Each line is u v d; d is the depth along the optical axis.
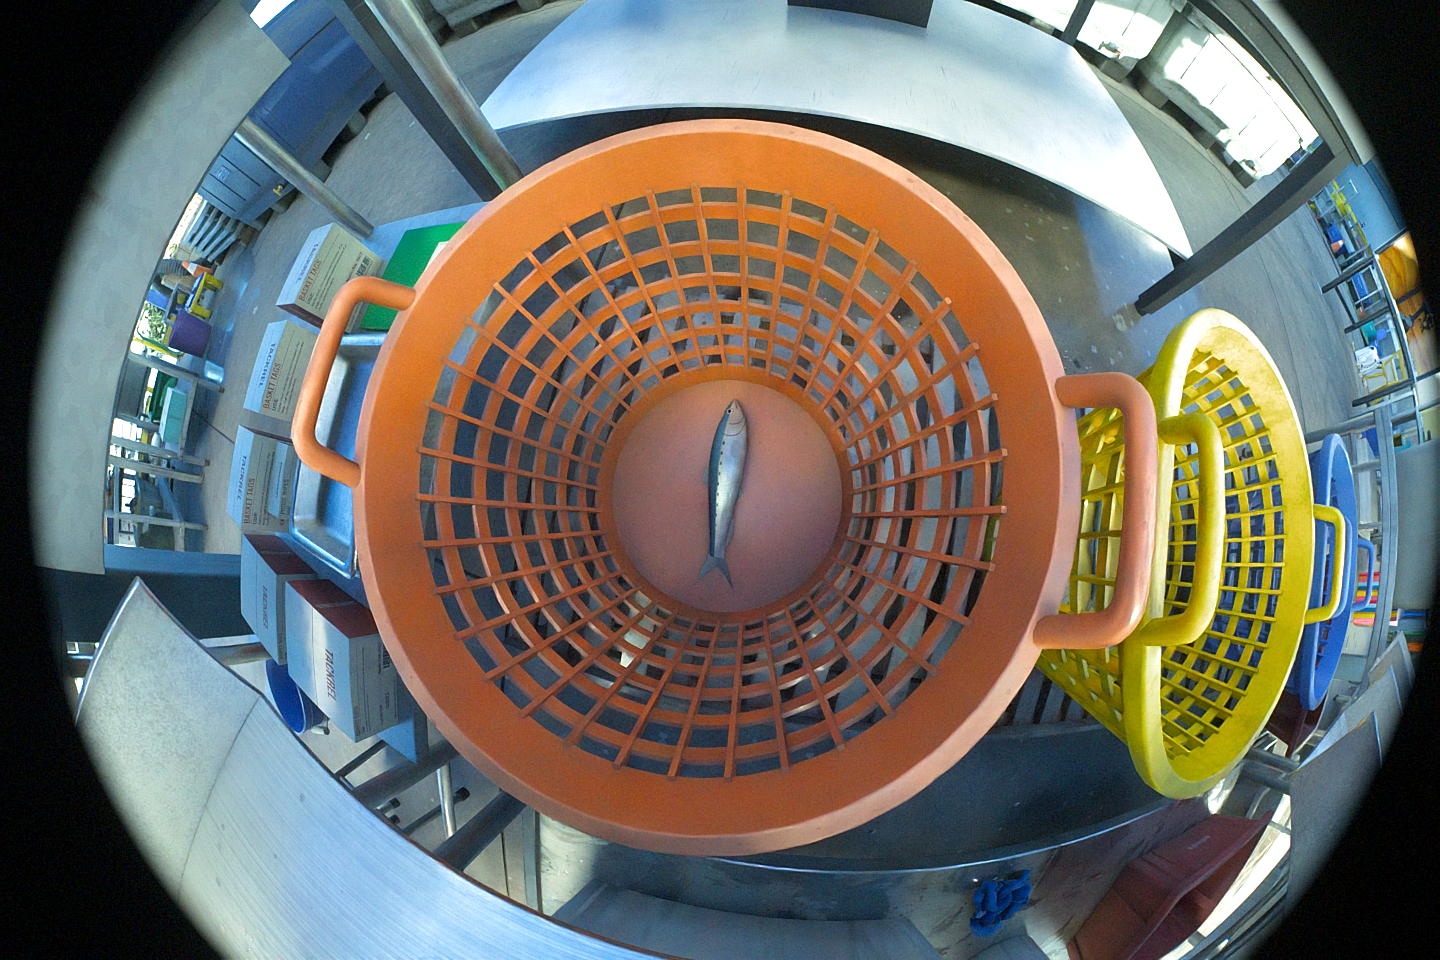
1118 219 0.749
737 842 0.154
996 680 0.160
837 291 0.750
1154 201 0.503
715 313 0.417
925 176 0.789
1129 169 0.520
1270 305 0.658
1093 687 0.230
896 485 0.377
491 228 0.231
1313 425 0.548
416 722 0.386
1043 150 0.530
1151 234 0.494
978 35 0.621
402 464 0.234
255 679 0.707
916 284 0.743
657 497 0.542
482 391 0.771
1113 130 0.545
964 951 0.294
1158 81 0.696
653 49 0.637
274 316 0.951
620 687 0.306
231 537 0.808
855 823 0.152
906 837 0.570
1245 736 0.115
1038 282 0.729
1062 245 0.742
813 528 0.522
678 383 0.546
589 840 0.391
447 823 0.414
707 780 0.204
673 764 0.214
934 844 0.559
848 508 0.502
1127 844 0.294
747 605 0.512
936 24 0.630
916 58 0.591
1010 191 0.774
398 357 0.219
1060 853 0.322
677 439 0.552
